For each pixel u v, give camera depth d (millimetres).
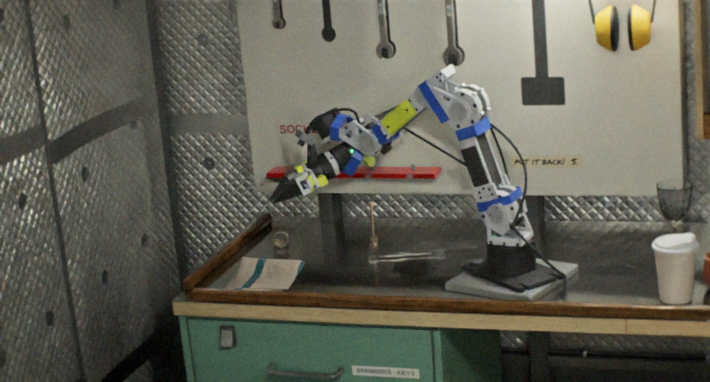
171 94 3429
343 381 2817
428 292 2788
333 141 2887
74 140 2998
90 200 3072
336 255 3076
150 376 3358
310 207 3390
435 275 2885
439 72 2716
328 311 2756
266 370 2872
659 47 2798
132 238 3266
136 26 3275
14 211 2762
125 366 3235
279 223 3358
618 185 2916
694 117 3006
